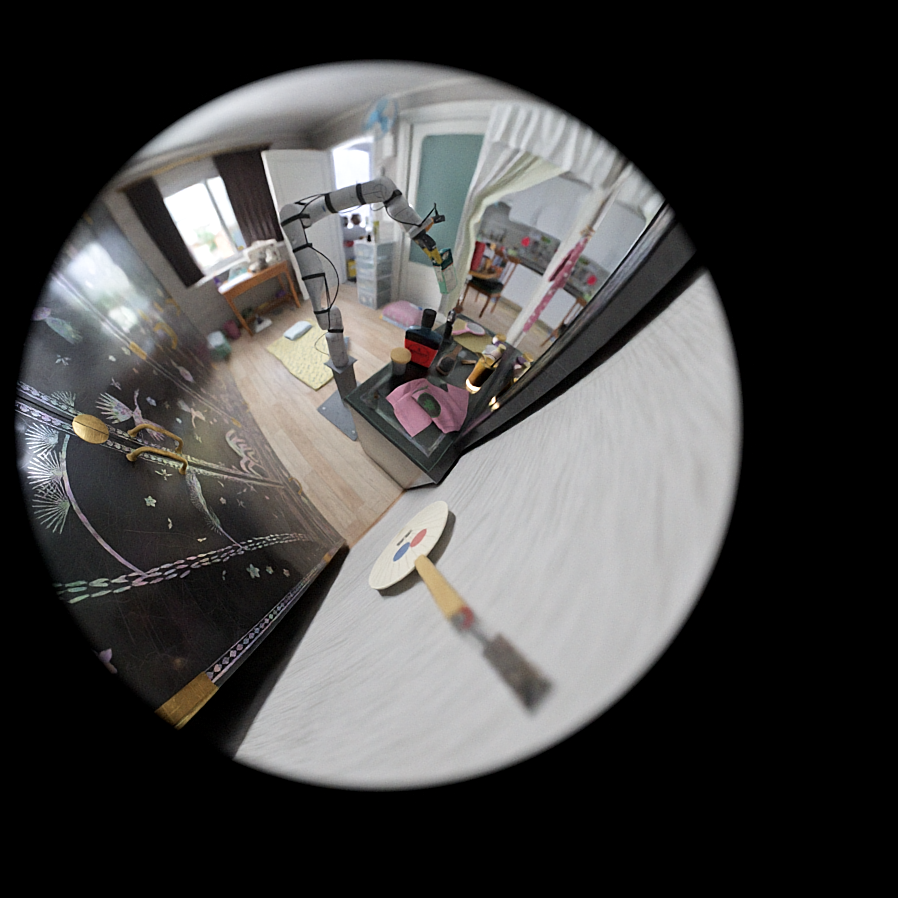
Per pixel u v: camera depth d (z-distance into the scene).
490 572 0.099
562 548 0.061
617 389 0.075
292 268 1.904
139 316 0.279
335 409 1.357
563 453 0.116
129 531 0.085
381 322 1.878
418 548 0.205
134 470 0.141
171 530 0.154
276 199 0.860
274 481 0.745
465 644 0.057
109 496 0.078
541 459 0.146
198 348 0.855
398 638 0.098
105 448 0.097
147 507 0.134
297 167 0.667
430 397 0.570
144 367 0.264
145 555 0.088
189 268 0.894
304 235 0.358
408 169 0.646
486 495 0.209
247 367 1.612
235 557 0.242
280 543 0.416
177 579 0.108
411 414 0.552
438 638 0.075
